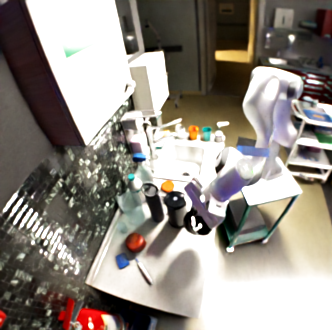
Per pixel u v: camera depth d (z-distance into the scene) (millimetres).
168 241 898
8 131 394
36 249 506
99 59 490
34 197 497
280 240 1599
